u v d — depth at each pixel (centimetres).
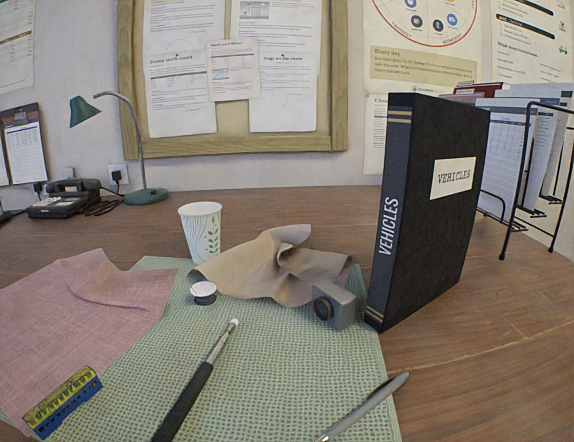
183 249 61.3
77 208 85.0
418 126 27.4
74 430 19.8
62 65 90.1
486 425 21.1
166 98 99.2
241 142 106.4
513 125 53.5
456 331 35.3
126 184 110.7
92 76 94.0
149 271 51.1
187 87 98.7
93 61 91.9
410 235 32.2
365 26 97.9
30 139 96.2
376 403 24.8
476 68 106.2
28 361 26.8
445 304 41.3
